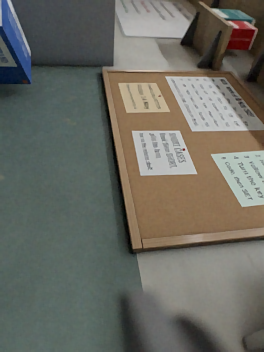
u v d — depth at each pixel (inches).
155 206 24.85
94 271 20.49
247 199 26.45
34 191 25.59
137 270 20.84
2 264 20.27
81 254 21.39
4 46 28.12
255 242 23.61
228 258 22.26
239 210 25.37
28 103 36.50
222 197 26.38
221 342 17.77
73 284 19.65
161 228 23.16
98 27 42.51
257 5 55.26
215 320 18.72
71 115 35.32
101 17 41.56
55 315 18.08
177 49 56.21
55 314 18.12
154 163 29.08
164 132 33.38
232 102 40.48
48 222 23.26
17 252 21.05
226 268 21.60
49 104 36.77
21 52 32.37
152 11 75.63
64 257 21.09
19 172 27.20
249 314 19.20
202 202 25.69
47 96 38.23
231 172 29.10
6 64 31.79
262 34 54.21
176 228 23.30
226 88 43.71
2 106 35.44
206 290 20.18
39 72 43.33
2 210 23.74
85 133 32.79
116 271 20.64
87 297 19.09
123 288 19.76
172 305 19.19
